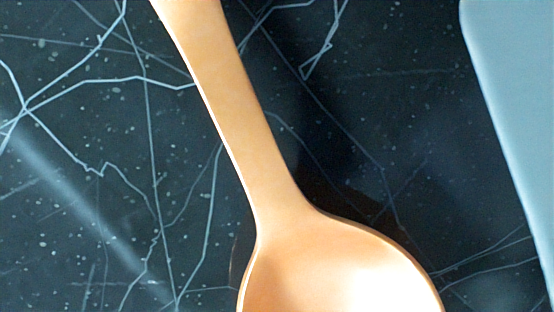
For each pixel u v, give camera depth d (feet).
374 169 0.468
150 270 0.474
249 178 0.437
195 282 0.477
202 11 0.422
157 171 0.459
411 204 0.475
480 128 0.466
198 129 0.455
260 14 0.442
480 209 0.479
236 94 0.429
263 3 0.440
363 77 0.454
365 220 0.475
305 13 0.443
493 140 0.469
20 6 0.432
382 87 0.456
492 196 0.477
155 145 0.455
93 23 0.437
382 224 0.477
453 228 0.480
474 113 0.464
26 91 0.443
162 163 0.458
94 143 0.453
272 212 0.444
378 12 0.446
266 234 0.450
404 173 0.470
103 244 0.468
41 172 0.455
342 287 0.481
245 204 0.468
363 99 0.457
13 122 0.447
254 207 0.442
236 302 0.482
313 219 0.450
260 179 0.438
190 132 0.455
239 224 0.470
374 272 0.475
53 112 0.447
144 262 0.472
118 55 0.442
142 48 0.442
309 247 0.464
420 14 0.448
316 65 0.451
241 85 0.428
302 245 0.462
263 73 0.450
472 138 0.468
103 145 0.453
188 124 0.454
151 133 0.454
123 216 0.464
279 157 0.436
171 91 0.449
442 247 0.483
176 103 0.450
